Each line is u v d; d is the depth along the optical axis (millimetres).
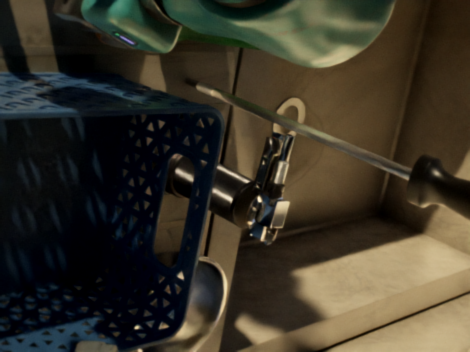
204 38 733
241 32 433
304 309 1137
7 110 554
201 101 830
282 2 402
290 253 1299
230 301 1123
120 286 781
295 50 440
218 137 693
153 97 682
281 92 1237
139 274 769
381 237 1423
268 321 1090
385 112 1437
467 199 608
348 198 1449
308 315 1123
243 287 1167
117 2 478
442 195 623
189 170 792
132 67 757
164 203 843
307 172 1345
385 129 1454
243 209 761
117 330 726
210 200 773
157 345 846
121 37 504
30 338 685
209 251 914
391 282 1264
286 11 405
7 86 628
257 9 409
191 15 462
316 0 406
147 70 770
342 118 1360
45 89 640
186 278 731
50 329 704
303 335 1097
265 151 749
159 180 741
